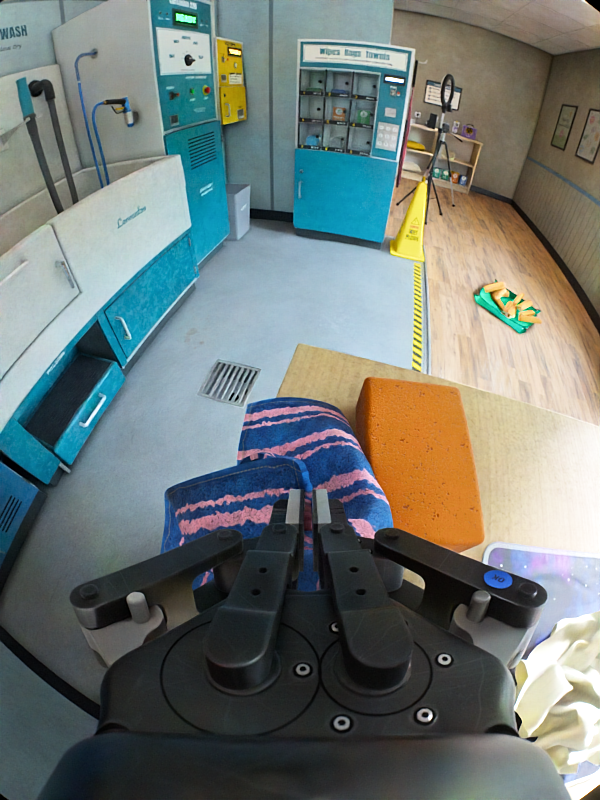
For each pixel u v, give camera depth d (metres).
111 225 1.004
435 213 2.980
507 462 0.247
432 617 0.074
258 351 1.572
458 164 3.718
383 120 1.474
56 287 0.856
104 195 0.907
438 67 2.627
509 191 3.707
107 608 0.059
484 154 3.429
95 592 0.061
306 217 2.184
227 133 1.999
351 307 1.807
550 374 1.550
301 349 0.323
